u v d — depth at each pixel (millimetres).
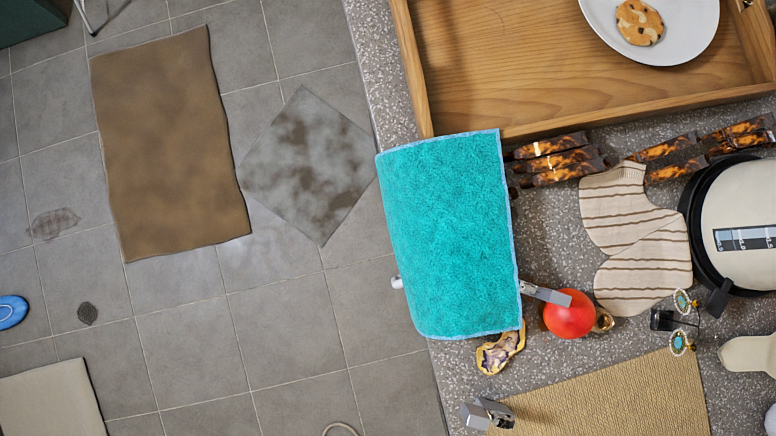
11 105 1438
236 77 1441
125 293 1414
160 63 1436
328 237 1421
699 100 473
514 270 460
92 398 1385
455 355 507
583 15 513
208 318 1412
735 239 431
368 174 1428
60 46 1445
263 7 1450
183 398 1403
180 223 1417
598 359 507
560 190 514
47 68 1442
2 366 1404
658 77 510
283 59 1443
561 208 513
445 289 466
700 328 508
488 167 471
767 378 506
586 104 509
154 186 1421
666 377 502
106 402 1401
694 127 517
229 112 1436
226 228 1412
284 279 1417
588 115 472
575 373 506
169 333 1410
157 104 1431
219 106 1426
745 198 421
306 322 1412
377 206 1426
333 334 1411
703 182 498
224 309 1414
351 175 1428
